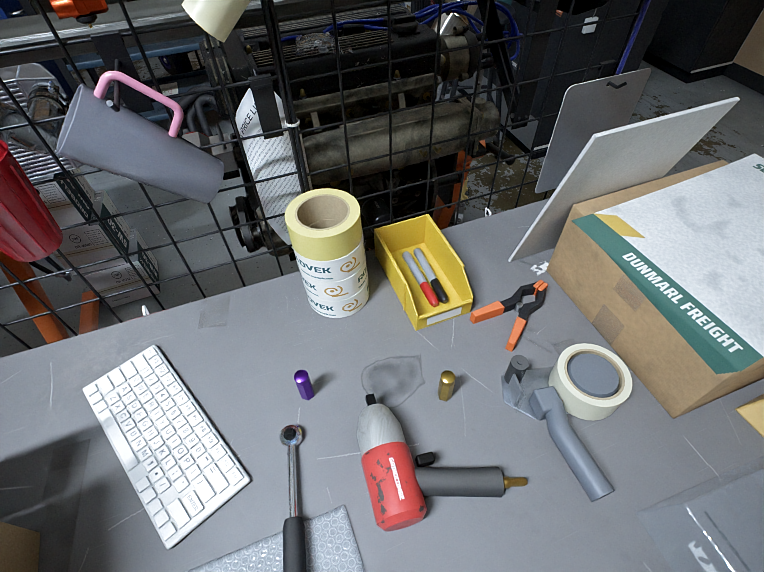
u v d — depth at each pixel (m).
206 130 2.601
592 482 0.525
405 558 0.514
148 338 0.725
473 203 2.321
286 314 0.750
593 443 0.596
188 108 2.705
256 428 0.620
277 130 0.629
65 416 0.639
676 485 0.559
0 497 0.568
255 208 0.987
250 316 0.749
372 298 0.769
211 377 0.675
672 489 0.556
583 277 0.704
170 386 0.650
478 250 0.839
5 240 0.499
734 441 0.593
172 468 0.576
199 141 0.890
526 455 0.587
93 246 1.676
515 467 0.578
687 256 0.556
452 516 0.541
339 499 0.557
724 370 0.473
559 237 0.796
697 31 2.894
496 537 0.526
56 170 1.445
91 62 2.290
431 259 0.821
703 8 2.818
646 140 0.583
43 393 0.664
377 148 0.800
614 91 0.793
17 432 0.625
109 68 0.496
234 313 0.754
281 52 0.548
